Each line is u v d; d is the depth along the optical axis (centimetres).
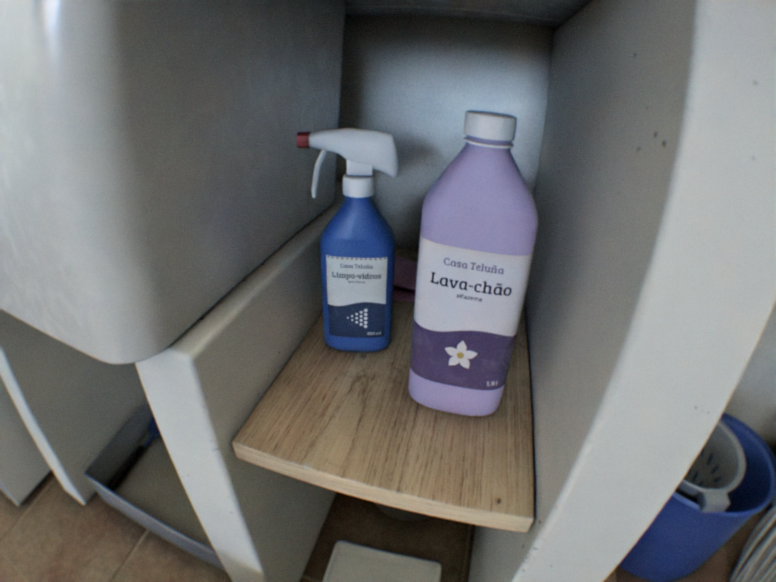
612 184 24.2
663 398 19.5
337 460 34.2
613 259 22.8
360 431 37.4
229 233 34.6
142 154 22.5
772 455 49.7
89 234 21.2
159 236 25.7
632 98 20.7
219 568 58.4
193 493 38.7
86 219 20.7
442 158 67.4
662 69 16.1
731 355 17.3
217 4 25.4
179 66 23.7
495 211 29.9
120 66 18.8
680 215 15.6
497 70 58.9
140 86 20.8
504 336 34.5
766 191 13.6
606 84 26.3
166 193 25.6
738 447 50.6
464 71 60.4
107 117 19.2
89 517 60.8
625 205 21.5
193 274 30.4
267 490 44.1
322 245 42.5
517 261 31.4
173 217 26.8
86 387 64.5
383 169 39.8
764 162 13.2
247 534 39.8
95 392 67.0
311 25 40.8
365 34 61.5
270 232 42.3
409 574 61.4
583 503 24.5
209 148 29.3
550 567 28.7
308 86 43.9
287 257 44.1
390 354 48.0
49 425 55.0
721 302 16.5
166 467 71.9
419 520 71.6
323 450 35.1
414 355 38.4
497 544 43.2
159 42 21.2
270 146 38.7
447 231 31.6
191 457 34.9
